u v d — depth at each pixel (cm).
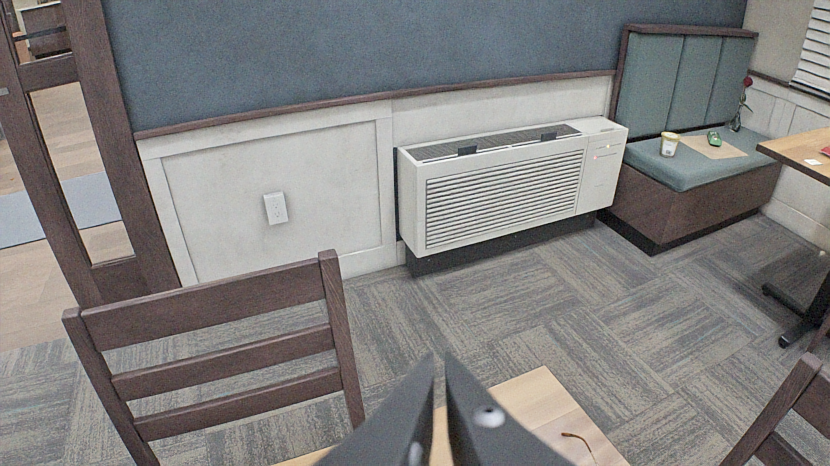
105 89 124.8
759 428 55.0
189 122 142.2
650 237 208.8
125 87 129.0
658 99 212.3
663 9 203.3
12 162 321.3
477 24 169.3
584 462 51.8
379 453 7.4
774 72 223.7
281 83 150.4
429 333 173.1
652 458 125.1
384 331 173.8
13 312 172.6
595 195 215.3
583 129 200.7
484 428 8.1
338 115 163.3
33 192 141.9
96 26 115.2
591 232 232.9
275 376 154.0
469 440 8.0
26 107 128.6
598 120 211.9
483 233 195.2
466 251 206.7
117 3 116.5
